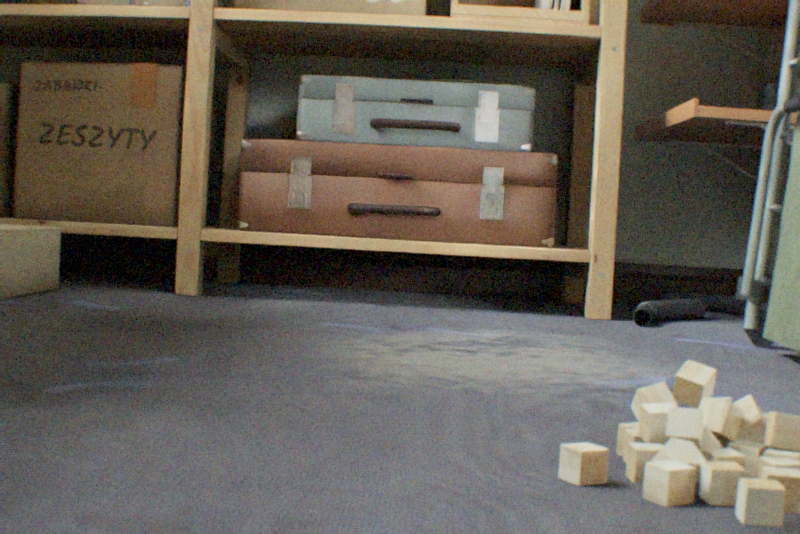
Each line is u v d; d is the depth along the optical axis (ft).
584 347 4.779
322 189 6.437
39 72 6.554
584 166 7.456
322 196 6.438
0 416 2.546
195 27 6.329
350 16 6.284
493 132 6.509
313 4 6.516
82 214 6.562
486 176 6.339
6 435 2.347
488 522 1.905
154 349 3.936
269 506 1.932
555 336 5.192
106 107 6.540
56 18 6.489
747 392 3.619
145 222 6.543
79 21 6.578
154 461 2.215
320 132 6.532
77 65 6.541
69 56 7.837
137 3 6.932
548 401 3.265
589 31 6.212
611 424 2.924
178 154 6.533
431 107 6.516
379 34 6.604
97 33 7.038
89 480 2.021
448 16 7.680
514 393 3.389
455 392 3.352
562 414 3.049
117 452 2.271
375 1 6.501
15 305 5.183
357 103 6.523
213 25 6.359
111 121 6.540
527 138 6.512
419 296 7.364
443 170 6.383
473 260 7.680
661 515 1.992
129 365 3.509
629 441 2.429
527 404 3.193
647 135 7.010
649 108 7.620
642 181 7.637
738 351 4.900
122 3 6.865
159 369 3.467
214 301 6.087
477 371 3.807
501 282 7.652
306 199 6.441
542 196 6.345
